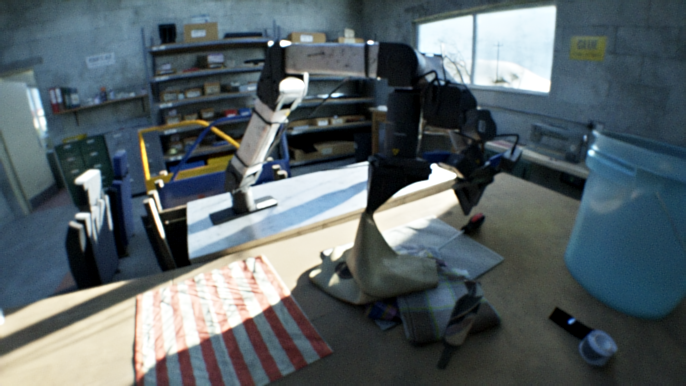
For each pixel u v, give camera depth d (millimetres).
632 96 1241
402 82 346
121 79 2607
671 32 880
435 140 3326
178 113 3196
